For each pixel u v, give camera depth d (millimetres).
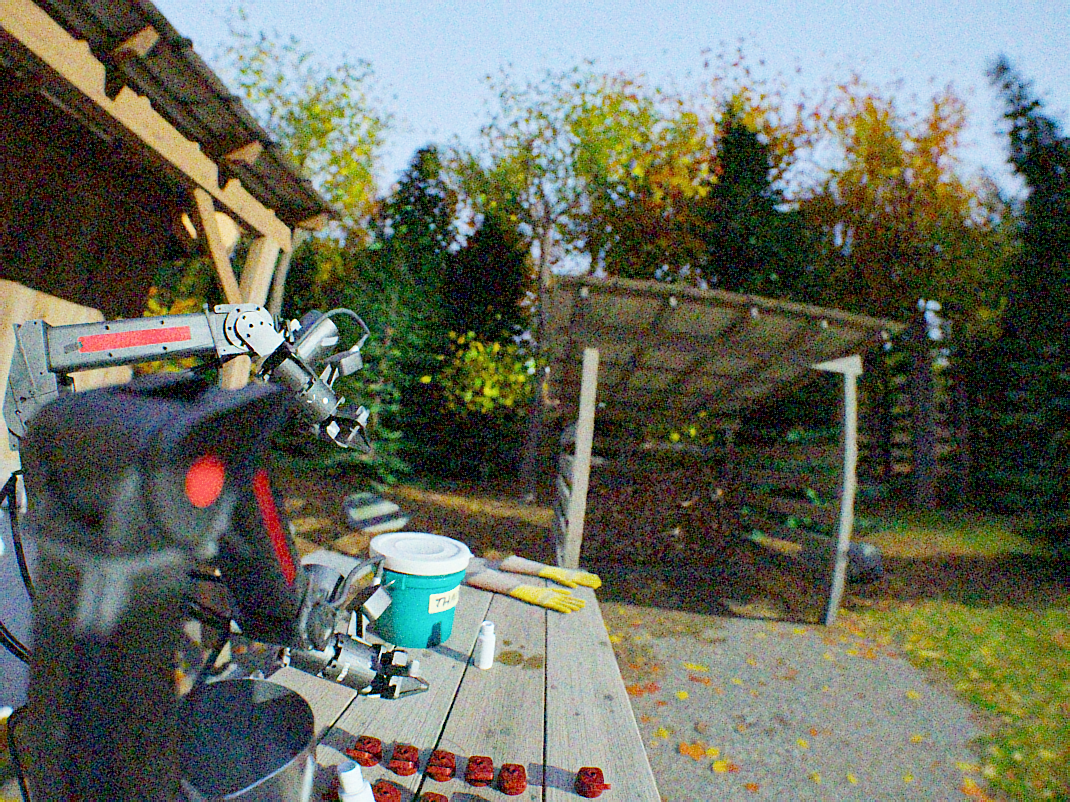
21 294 984
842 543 2178
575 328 2611
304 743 266
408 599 657
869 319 2067
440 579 672
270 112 5821
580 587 1098
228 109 885
